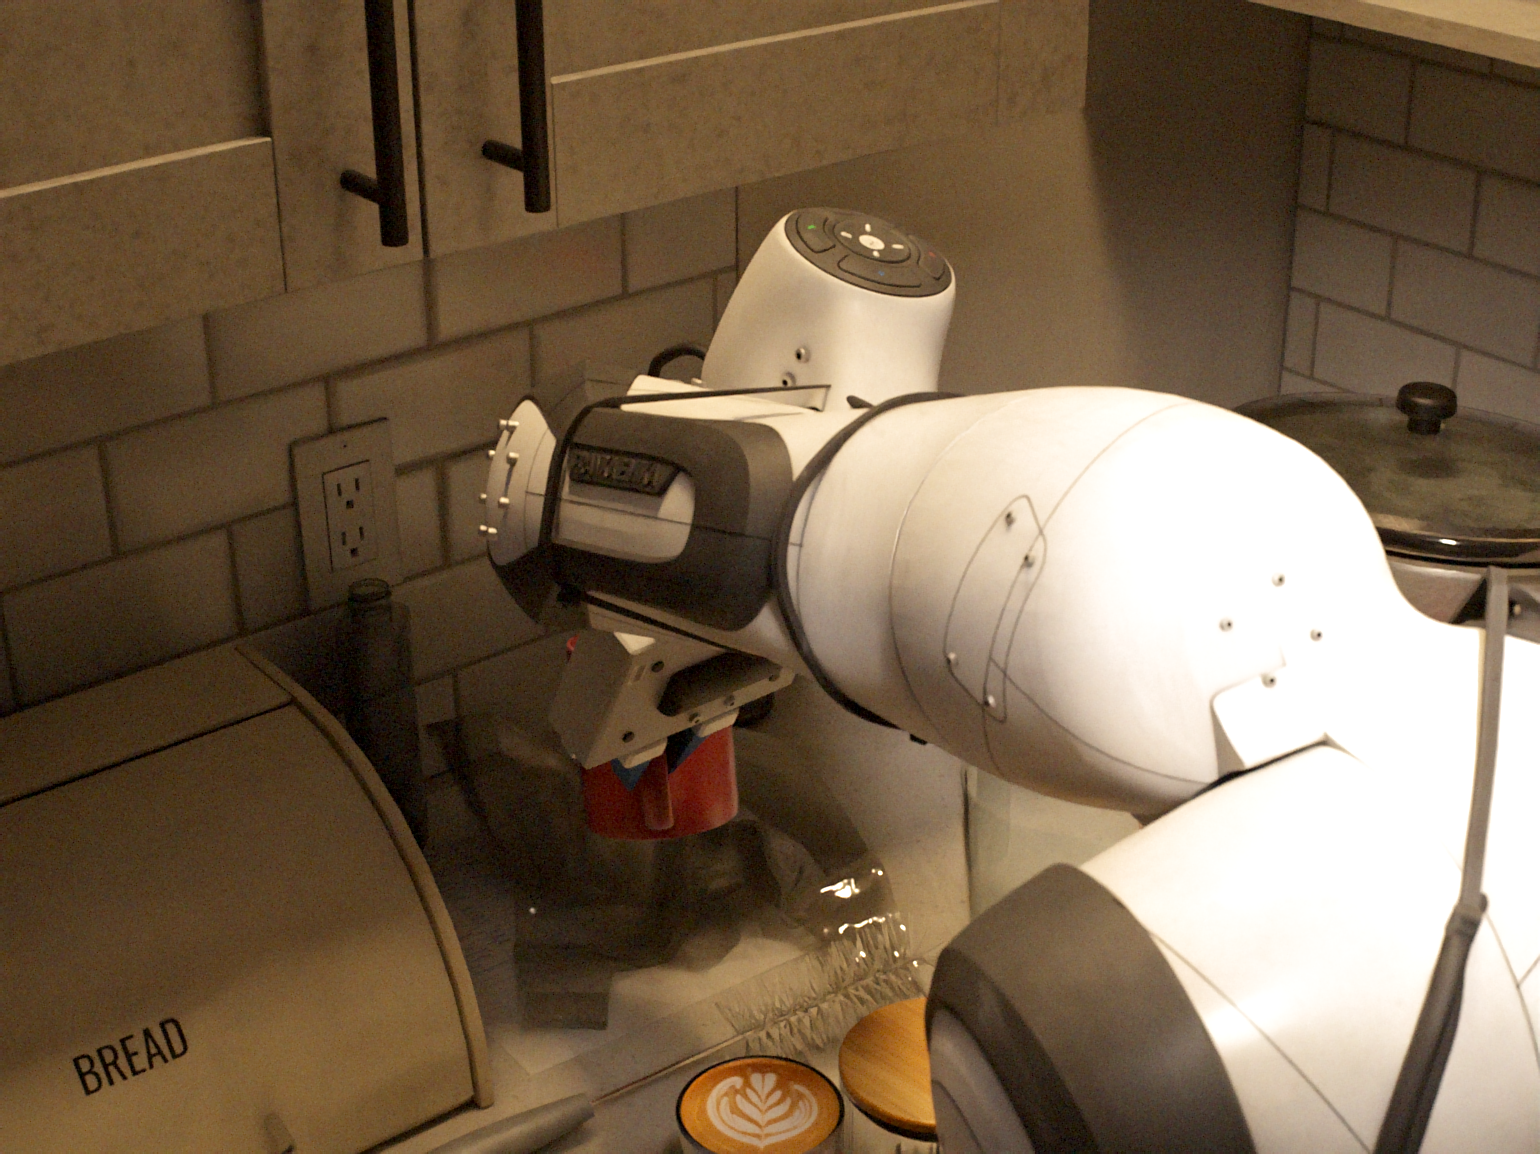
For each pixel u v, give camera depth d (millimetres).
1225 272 1900
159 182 895
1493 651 481
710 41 1061
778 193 1548
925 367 840
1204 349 1917
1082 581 495
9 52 842
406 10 941
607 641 959
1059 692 503
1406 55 1794
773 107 1090
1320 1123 425
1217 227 1872
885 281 834
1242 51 1817
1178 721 492
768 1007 1256
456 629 1486
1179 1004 428
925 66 1145
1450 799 454
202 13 890
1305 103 1891
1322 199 1906
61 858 1120
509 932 1355
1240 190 1876
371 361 1374
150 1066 1082
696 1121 980
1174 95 1780
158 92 889
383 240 928
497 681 1524
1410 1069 421
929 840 1446
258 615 1381
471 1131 1187
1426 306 1849
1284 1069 426
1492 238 1776
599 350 1484
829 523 617
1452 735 469
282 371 1333
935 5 1146
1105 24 1701
